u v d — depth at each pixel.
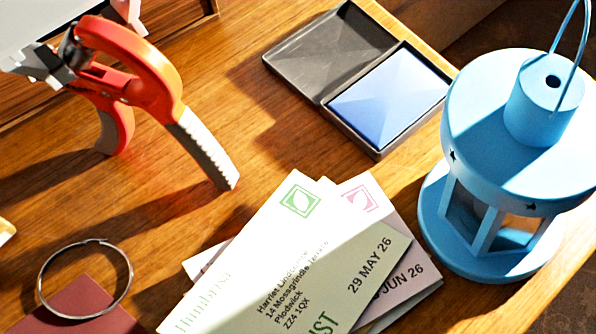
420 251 0.491
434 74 0.553
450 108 0.386
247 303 0.445
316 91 0.534
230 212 0.480
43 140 0.471
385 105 0.530
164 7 0.494
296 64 0.540
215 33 0.538
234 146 0.502
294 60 0.541
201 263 0.451
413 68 0.551
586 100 0.411
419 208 0.502
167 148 0.489
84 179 0.466
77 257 0.444
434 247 0.493
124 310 0.436
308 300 0.455
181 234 0.466
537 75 0.359
